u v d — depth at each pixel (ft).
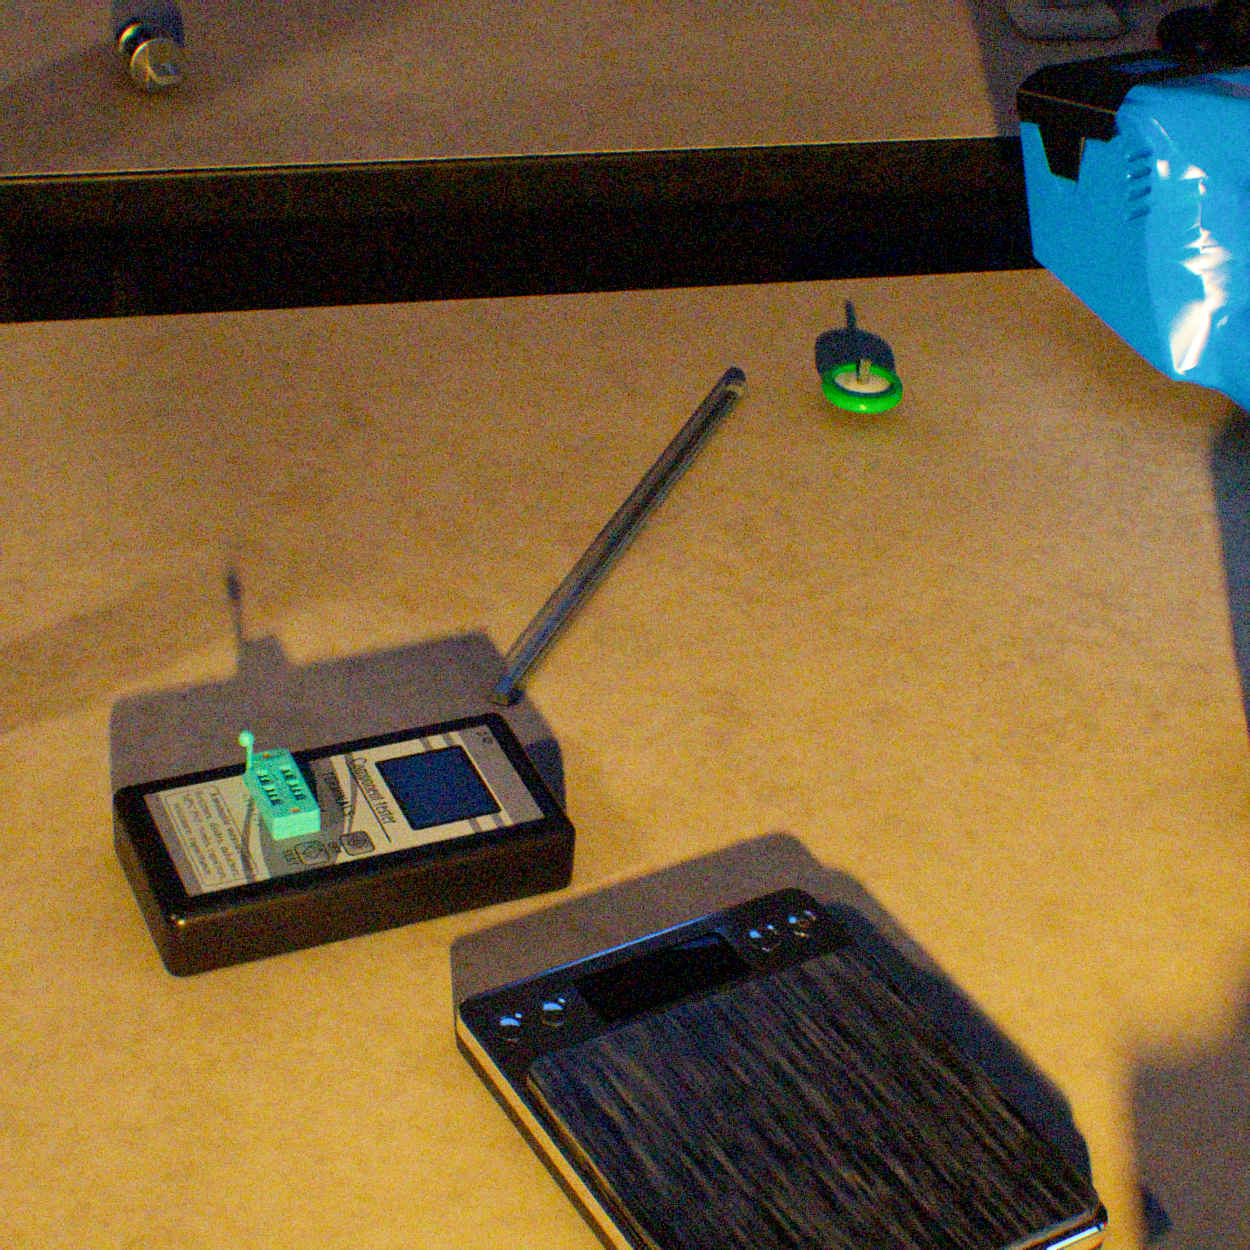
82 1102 2.444
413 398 3.561
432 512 3.328
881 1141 2.381
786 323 3.815
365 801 2.710
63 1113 2.431
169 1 4.655
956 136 4.409
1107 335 3.854
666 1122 2.382
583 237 4.572
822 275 9.278
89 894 2.684
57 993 2.561
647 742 2.962
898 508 3.414
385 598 3.162
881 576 3.278
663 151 4.285
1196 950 2.732
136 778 2.844
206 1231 2.326
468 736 2.814
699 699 3.036
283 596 3.150
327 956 2.632
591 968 2.571
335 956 2.633
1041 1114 2.519
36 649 3.026
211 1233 2.324
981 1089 2.445
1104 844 2.867
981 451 3.550
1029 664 3.142
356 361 3.634
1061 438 3.595
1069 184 3.704
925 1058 2.474
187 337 3.657
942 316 3.868
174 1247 2.308
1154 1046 2.608
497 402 3.568
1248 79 3.564
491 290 5.005
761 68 4.592
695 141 4.319
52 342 3.619
